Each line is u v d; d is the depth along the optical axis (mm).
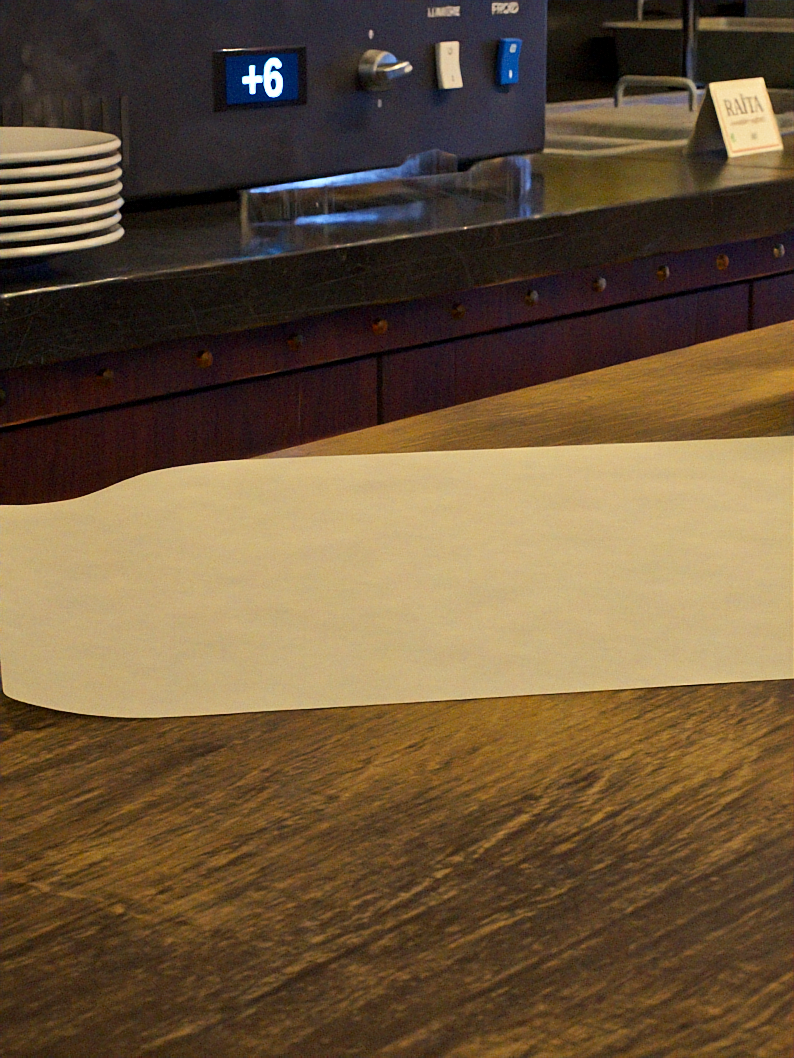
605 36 2934
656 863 566
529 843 579
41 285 1249
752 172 1804
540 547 853
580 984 502
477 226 1499
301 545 857
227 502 921
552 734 657
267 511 908
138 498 925
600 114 2407
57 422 1315
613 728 662
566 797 610
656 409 1099
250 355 1403
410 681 702
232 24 1593
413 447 1021
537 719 670
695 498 925
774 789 615
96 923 534
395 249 1443
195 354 1369
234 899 547
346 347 1466
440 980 504
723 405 1107
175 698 687
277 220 1511
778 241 1816
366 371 1501
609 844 578
